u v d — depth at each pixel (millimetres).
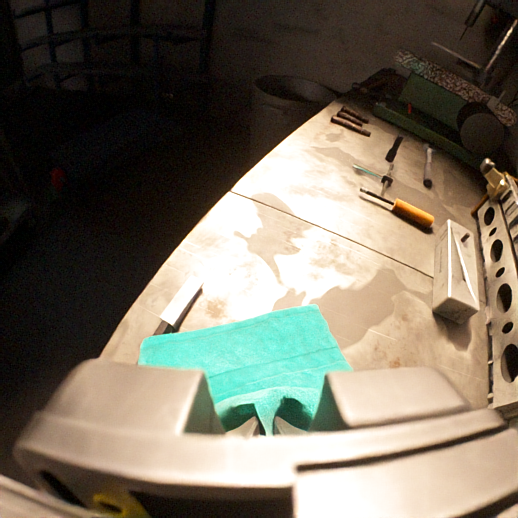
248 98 1770
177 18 1198
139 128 1338
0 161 923
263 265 291
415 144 629
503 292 347
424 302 341
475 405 284
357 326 290
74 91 1642
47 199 1015
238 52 1460
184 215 1318
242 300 262
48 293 820
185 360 198
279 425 100
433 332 320
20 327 682
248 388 202
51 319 781
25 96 1291
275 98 1170
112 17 1061
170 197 1348
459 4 964
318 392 152
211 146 1703
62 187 1096
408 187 486
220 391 192
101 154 1116
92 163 1062
